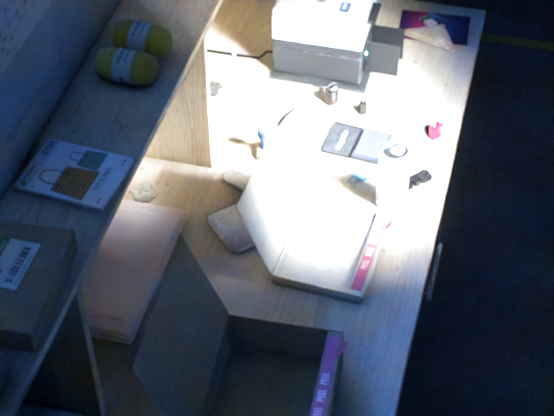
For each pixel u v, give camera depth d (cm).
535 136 402.6
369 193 254.4
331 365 209.1
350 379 219.1
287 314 230.4
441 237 368.8
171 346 196.0
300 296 233.7
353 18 268.0
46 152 206.5
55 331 180.7
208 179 257.8
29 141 208.9
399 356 222.8
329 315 230.1
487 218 374.6
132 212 246.6
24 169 205.2
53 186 200.4
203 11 238.4
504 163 392.9
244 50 290.8
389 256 241.2
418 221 248.3
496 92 419.5
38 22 203.5
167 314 196.3
